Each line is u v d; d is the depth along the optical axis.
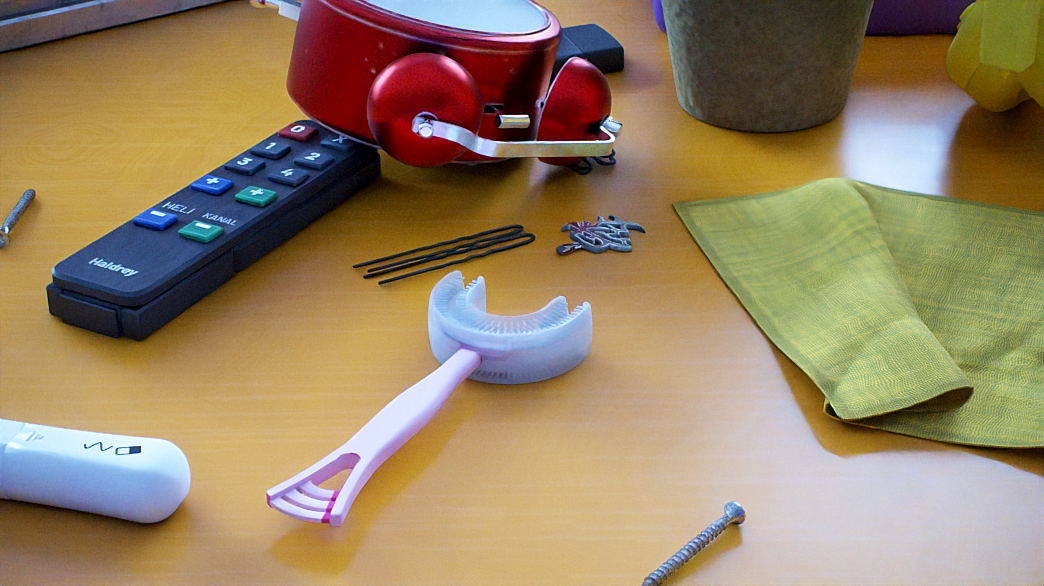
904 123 0.922
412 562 0.627
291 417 0.703
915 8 1.007
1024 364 0.727
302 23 0.865
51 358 0.741
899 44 1.007
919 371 0.702
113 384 0.724
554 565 0.625
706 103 0.916
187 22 1.043
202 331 0.757
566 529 0.642
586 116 0.851
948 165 0.881
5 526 0.647
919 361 0.706
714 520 0.646
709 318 0.763
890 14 1.009
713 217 0.836
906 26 1.012
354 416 0.703
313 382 0.724
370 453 0.658
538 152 0.815
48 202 0.856
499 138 0.859
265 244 0.807
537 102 0.871
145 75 0.980
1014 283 0.782
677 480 0.666
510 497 0.658
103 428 0.698
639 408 0.706
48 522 0.648
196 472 0.673
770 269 0.794
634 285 0.787
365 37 0.834
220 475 0.671
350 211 0.847
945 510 0.650
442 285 0.788
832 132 0.914
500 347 0.719
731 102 0.907
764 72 0.893
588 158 0.891
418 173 0.879
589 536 0.639
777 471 0.671
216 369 0.733
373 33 0.832
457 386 0.721
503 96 0.850
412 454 0.682
